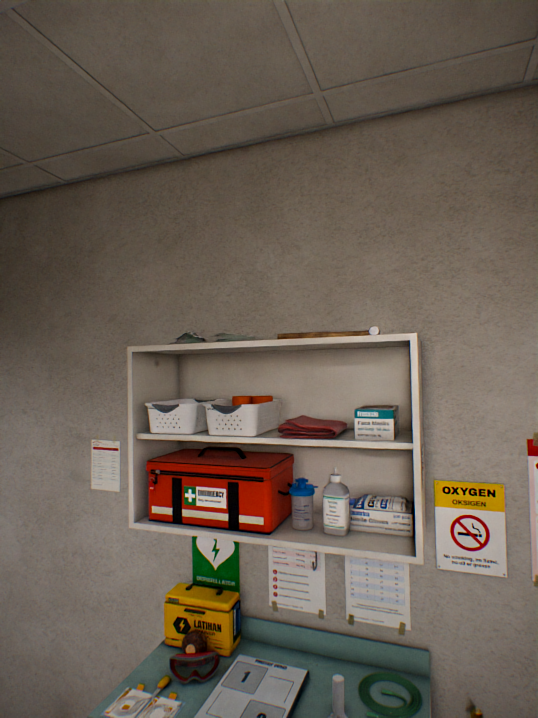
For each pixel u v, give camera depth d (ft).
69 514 6.402
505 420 4.473
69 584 6.376
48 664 6.482
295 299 5.274
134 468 4.854
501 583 4.456
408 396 4.760
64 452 6.458
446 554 4.629
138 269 6.069
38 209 6.730
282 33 3.729
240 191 5.554
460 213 4.659
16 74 4.174
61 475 6.469
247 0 3.393
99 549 6.203
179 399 5.562
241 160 5.558
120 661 6.042
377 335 3.946
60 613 6.423
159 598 5.847
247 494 4.447
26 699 6.616
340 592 5.018
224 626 5.014
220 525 4.545
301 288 5.251
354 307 5.027
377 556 3.907
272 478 4.450
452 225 4.684
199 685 4.572
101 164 5.975
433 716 4.652
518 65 4.173
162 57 3.985
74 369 6.424
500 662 4.445
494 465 4.499
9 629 6.764
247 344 4.384
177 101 4.629
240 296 5.525
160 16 3.529
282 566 5.261
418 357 3.995
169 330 5.876
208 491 4.599
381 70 4.209
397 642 4.792
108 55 3.948
